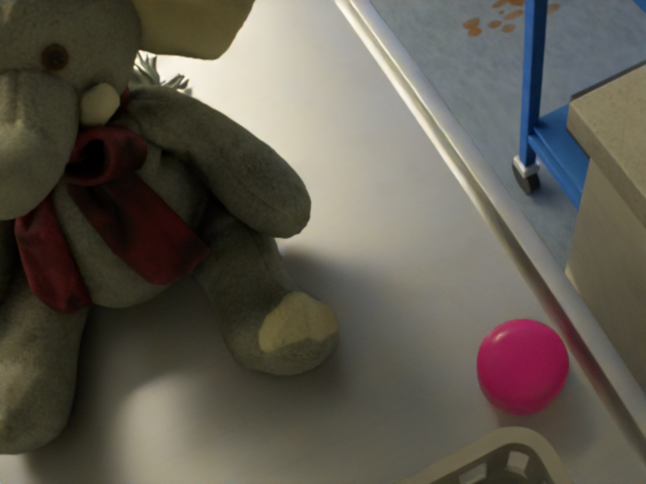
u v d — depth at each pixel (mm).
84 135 327
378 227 429
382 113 465
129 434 400
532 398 345
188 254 381
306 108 478
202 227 405
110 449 398
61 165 308
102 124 330
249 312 374
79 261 370
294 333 357
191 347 417
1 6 295
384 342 397
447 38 1669
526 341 354
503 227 409
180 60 519
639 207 452
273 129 475
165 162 384
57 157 304
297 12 519
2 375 383
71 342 407
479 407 371
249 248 392
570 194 1217
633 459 344
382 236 426
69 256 365
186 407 401
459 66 1626
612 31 1596
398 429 374
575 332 372
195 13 367
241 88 496
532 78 1141
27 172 282
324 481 369
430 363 387
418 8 1727
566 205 1427
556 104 1535
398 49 471
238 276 386
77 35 310
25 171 281
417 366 388
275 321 357
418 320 399
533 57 1095
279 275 393
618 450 348
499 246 409
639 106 467
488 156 1509
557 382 346
